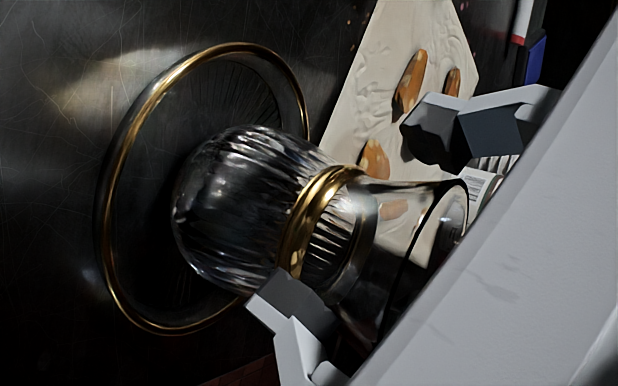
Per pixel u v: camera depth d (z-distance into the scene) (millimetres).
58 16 132
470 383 95
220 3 182
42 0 126
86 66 146
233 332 259
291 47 226
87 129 153
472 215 469
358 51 272
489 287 105
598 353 88
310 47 238
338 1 245
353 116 289
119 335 191
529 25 611
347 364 2798
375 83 300
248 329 270
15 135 133
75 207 158
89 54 145
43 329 159
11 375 152
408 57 329
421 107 162
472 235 115
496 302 102
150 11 158
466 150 161
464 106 153
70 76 142
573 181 110
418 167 406
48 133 142
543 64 1971
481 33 448
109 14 146
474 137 157
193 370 239
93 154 158
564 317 93
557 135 119
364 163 306
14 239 142
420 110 161
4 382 150
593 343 88
